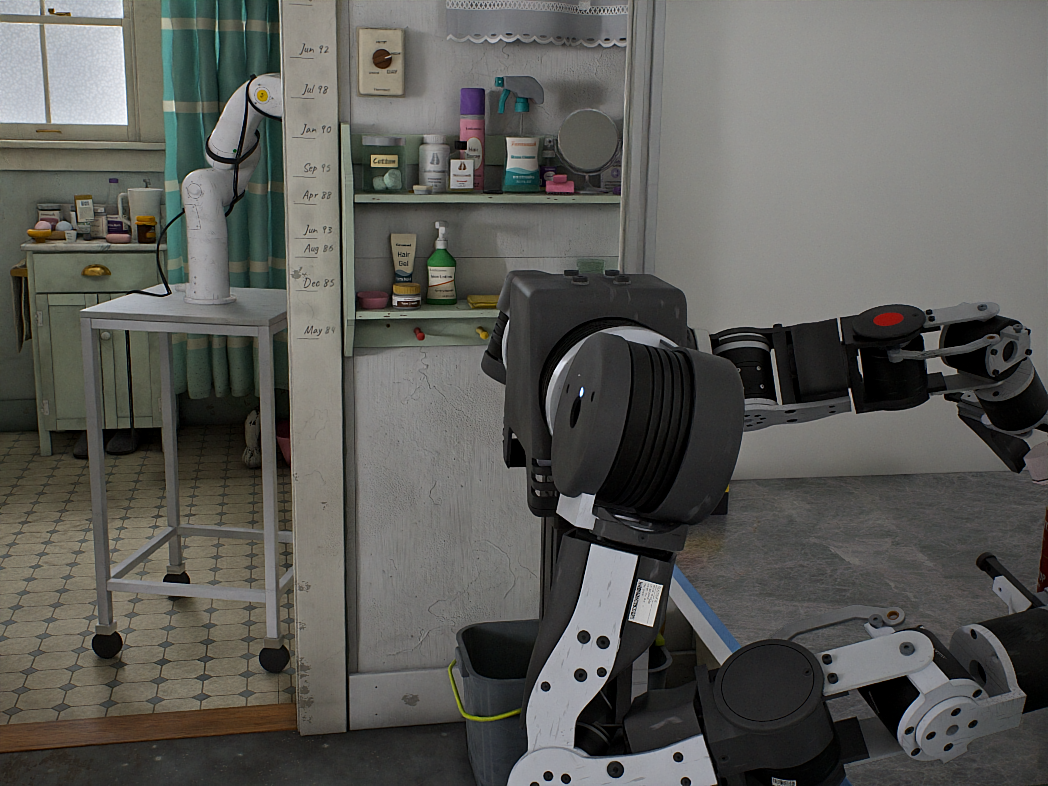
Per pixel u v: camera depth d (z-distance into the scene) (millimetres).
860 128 1788
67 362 4726
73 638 3230
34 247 4603
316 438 2618
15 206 4955
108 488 4434
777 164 1778
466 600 2787
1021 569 1541
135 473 4611
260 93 2841
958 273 1864
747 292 1814
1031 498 1819
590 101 2589
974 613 1406
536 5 2409
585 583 741
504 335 998
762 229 1796
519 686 2450
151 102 4946
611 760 731
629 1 1690
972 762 1089
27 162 4911
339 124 2503
